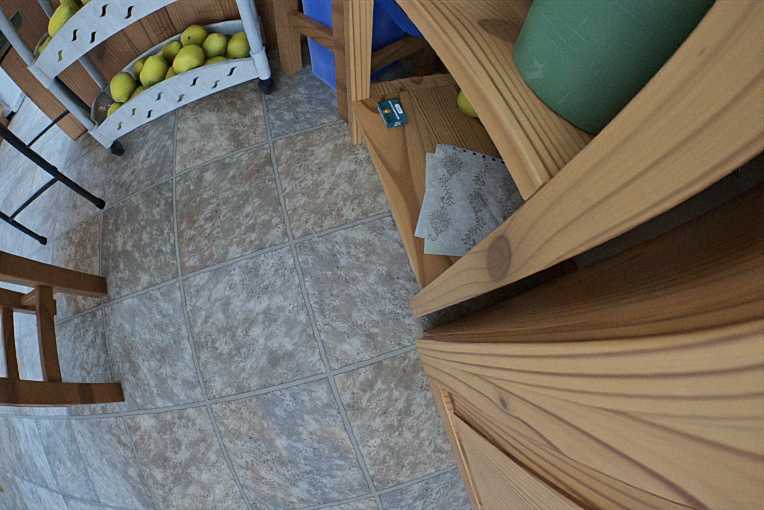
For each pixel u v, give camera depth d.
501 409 0.168
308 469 0.441
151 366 0.469
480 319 0.336
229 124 0.637
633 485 0.056
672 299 0.066
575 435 0.092
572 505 0.093
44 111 0.442
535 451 0.149
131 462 0.393
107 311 0.489
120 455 0.393
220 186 0.589
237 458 0.435
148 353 0.476
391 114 0.475
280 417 0.468
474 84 0.145
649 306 0.075
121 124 0.503
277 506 0.410
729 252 0.061
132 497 0.360
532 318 0.180
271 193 0.589
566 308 0.157
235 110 0.651
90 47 0.292
